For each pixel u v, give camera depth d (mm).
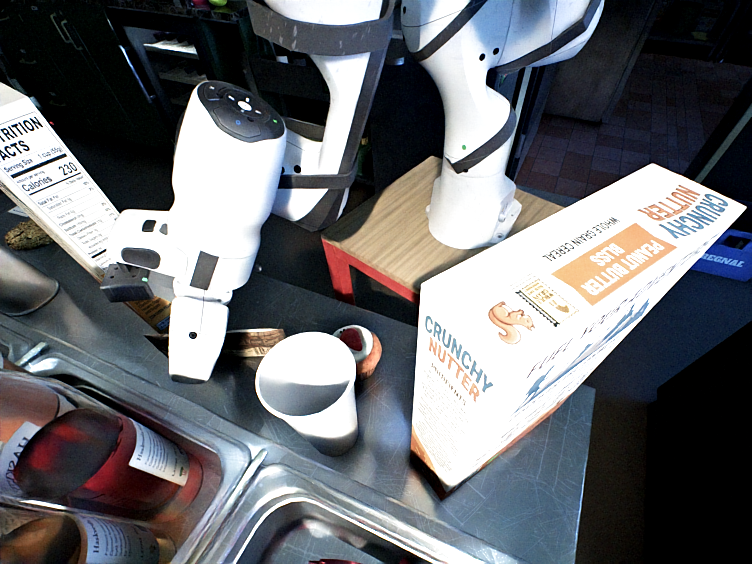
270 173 303
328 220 417
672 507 1051
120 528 269
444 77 463
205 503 352
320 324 537
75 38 2037
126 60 1948
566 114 2875
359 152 2056
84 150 2685
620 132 2802
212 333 363
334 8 225
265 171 297
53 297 572
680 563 946
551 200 2264
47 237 647
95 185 375
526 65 457
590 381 1505
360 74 272
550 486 401
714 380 1063
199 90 268
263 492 269
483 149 529
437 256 665
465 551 245
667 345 1611
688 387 1176
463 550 246
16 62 2398
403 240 692
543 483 403
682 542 965
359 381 478
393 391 472
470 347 159
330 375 387
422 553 257
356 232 707
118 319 546
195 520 344
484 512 386
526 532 374
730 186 1797
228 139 269
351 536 302
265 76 1734
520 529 376
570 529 375
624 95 3215
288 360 345
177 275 344
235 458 284
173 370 361
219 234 322
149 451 281
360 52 254
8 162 315
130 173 2491
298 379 373
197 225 314
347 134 324
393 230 710
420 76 1455
